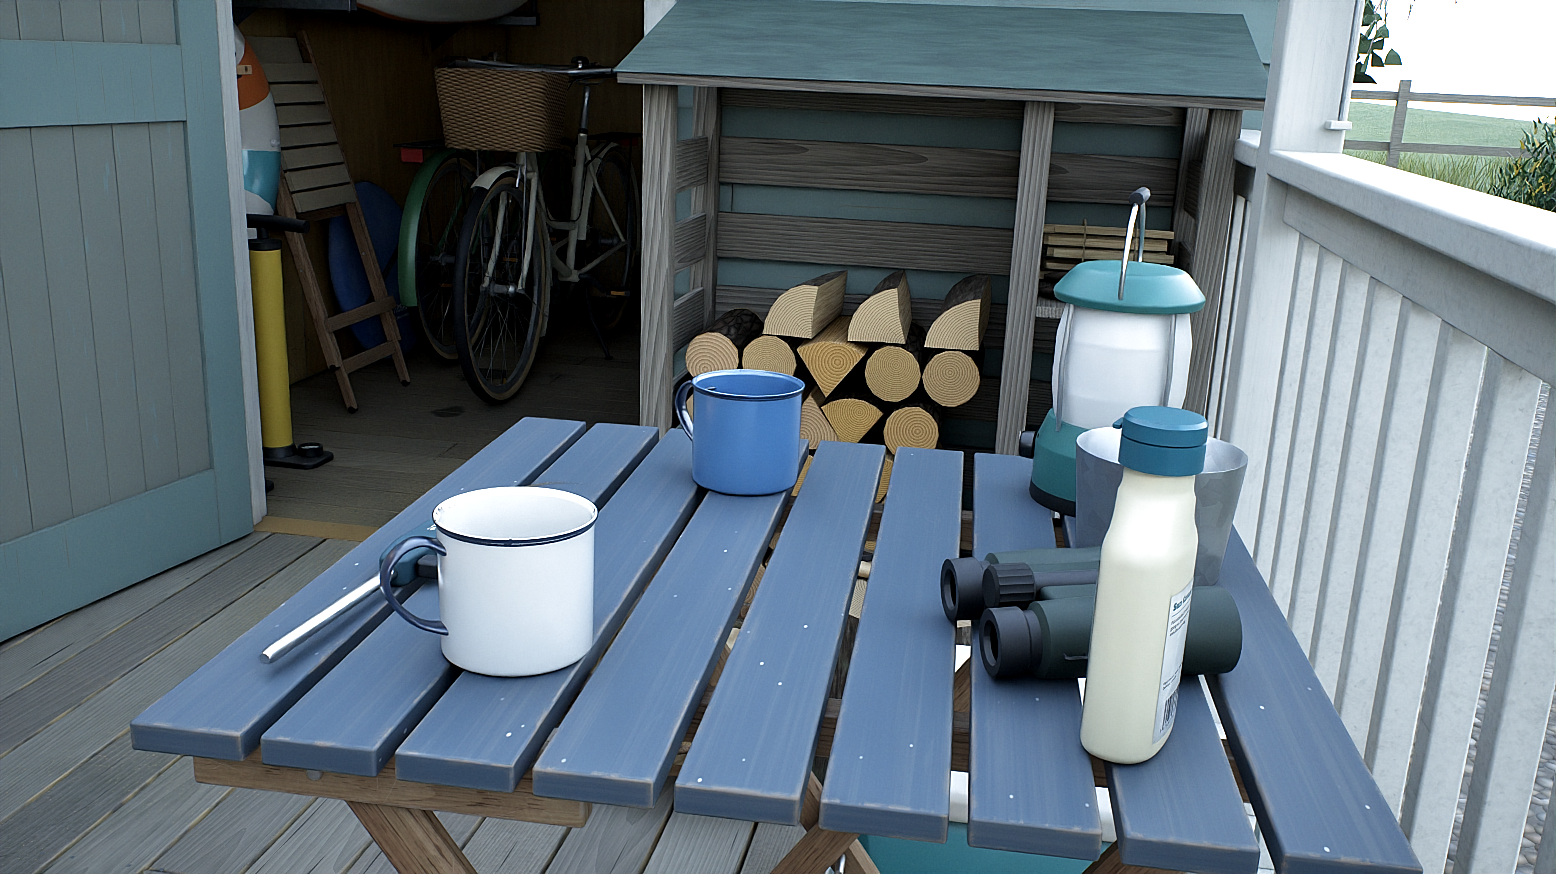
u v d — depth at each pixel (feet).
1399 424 3.955
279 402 11.174
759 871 5.903
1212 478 2.771
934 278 8.356
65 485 8.060
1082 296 3.222
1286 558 5.315
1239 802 2.055
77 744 6.729
